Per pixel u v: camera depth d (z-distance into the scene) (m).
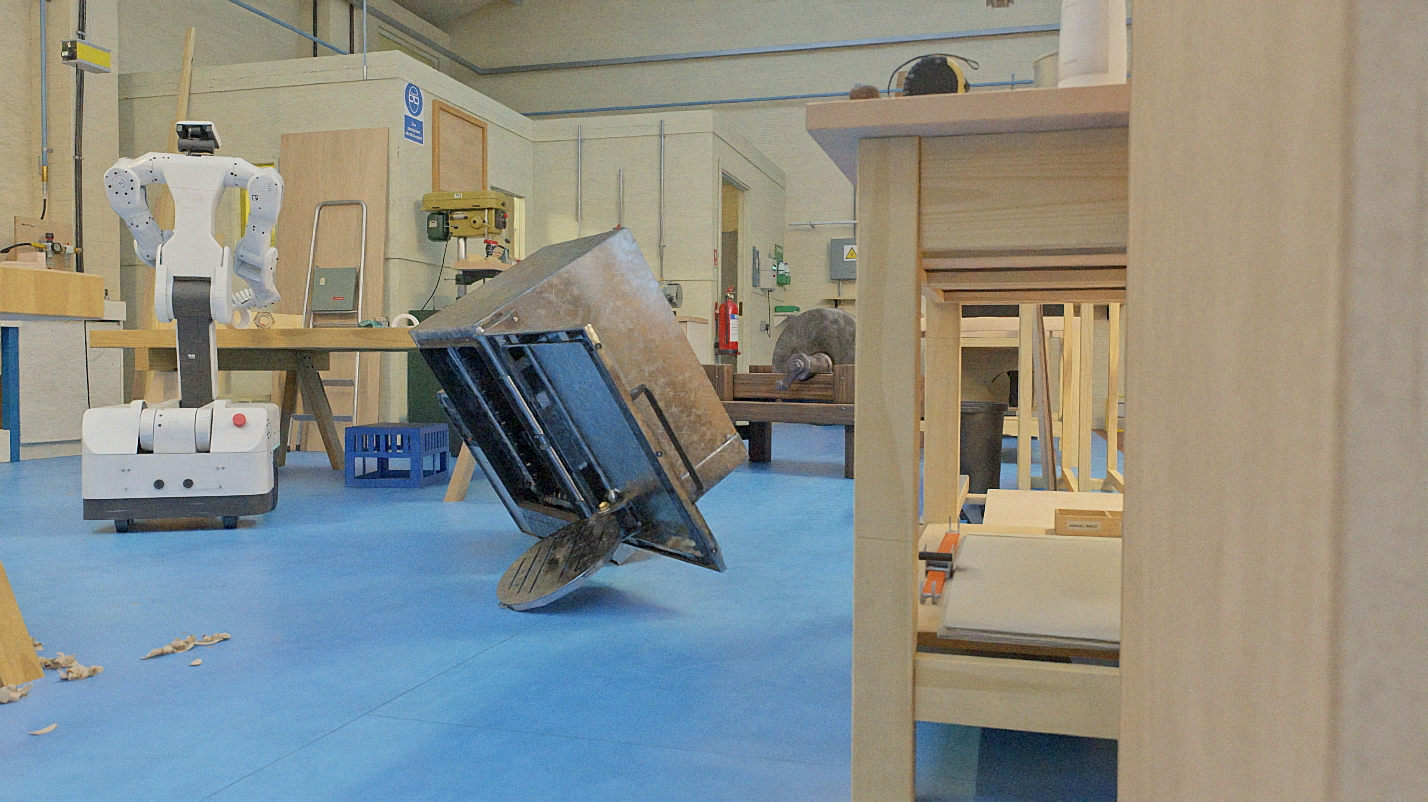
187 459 3.233
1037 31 9.479
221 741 1.432
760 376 5.317
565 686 1.690
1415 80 0.328
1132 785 0.898
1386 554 0.333
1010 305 5.723
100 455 3.163
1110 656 1.197
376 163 6.348
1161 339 0.761
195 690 1.657
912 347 1.180
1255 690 0.456
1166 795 0.706
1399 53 0.328
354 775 1.316
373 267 6.325
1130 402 0.955
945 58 1.208
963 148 1.171
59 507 3.787
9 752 1.387
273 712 1.554
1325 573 0.358
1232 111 0.523
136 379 6.654
